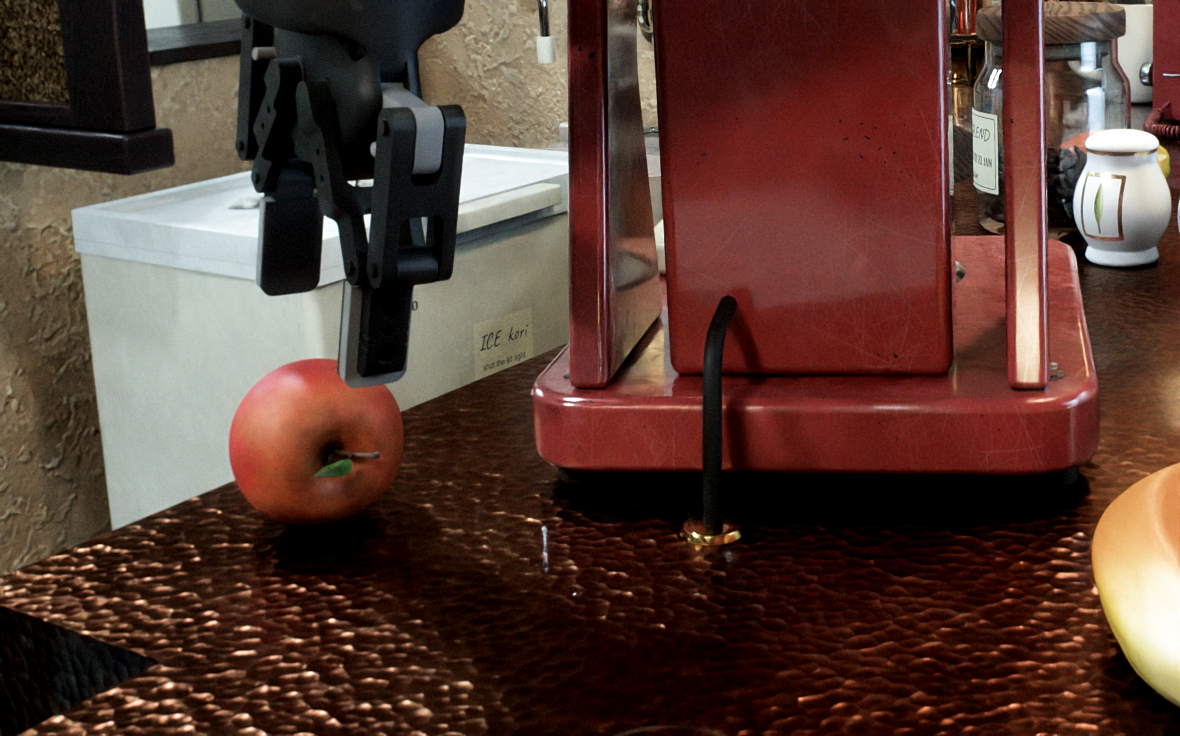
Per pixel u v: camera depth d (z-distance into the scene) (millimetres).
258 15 504
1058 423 577
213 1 3559
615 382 610
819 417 582
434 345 1881
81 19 1748
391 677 470
